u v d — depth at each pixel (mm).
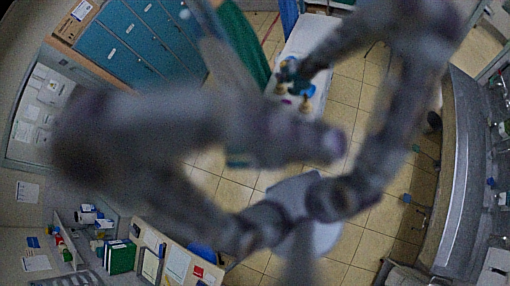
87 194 151
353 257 1711
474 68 1417
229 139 212
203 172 2178
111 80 788
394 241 1626
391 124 275
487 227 645
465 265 707
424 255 941
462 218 903
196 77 2148
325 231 680
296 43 1062
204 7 354
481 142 784
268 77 1105
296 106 1009
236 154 512
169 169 305
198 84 188
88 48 731
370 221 1720
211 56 563
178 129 176
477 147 835
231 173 2099
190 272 1282
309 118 315
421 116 264
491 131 698
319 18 1062
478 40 1316
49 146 94
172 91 177
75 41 603
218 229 380
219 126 198
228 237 436
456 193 969
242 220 542
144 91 170
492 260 453
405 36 169
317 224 690
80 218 1194
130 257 1361
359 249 1708
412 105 238
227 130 205
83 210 1246
